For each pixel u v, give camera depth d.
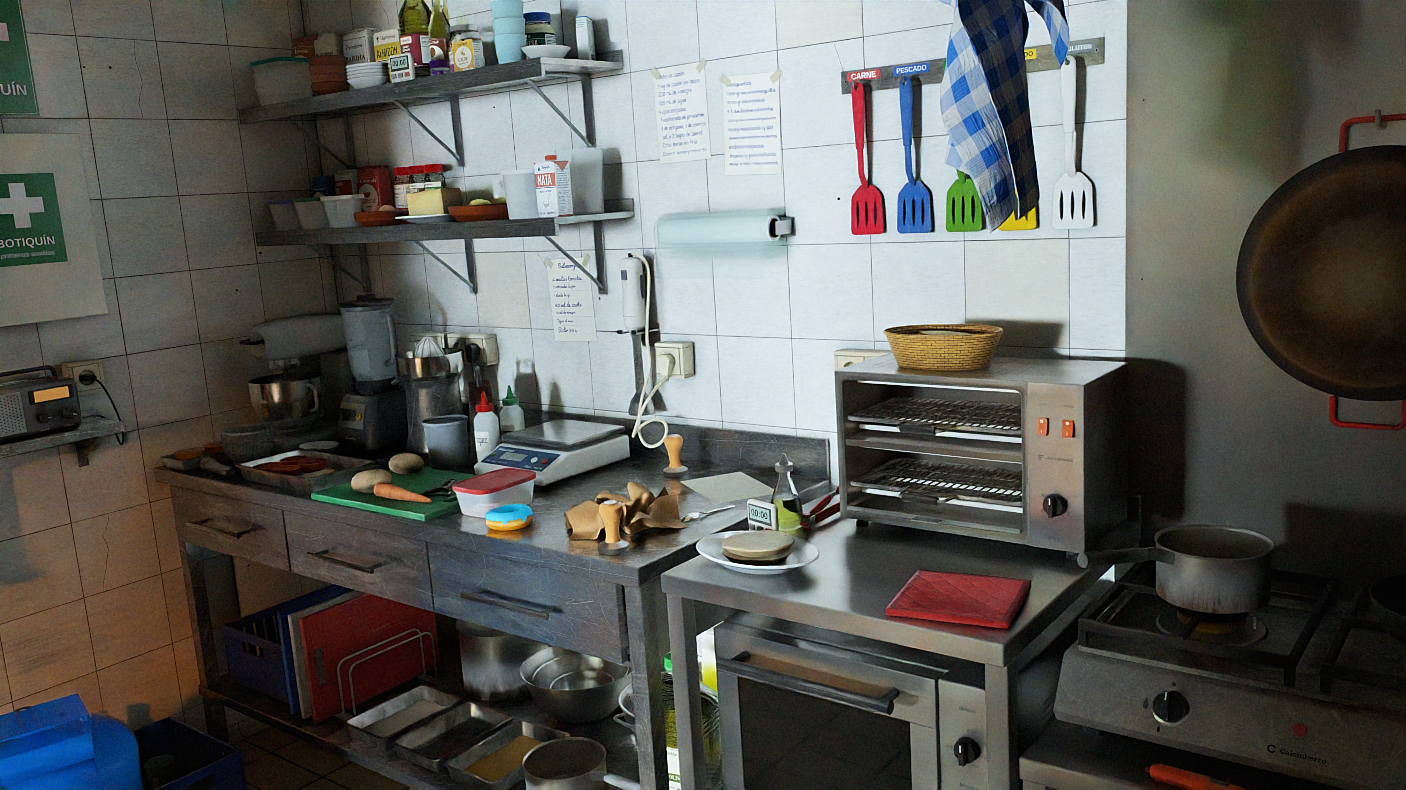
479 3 2.837
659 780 2.060
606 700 2.682
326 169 3.358
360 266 3.342
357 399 3.014
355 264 3.356
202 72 3.064
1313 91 1.750
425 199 2.825
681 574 1.894
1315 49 1.738
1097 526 1.847
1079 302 2.040
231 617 3.229
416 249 3.168
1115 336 2.011
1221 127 1.839
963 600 1.680
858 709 1.805
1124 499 1.956
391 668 2.986
